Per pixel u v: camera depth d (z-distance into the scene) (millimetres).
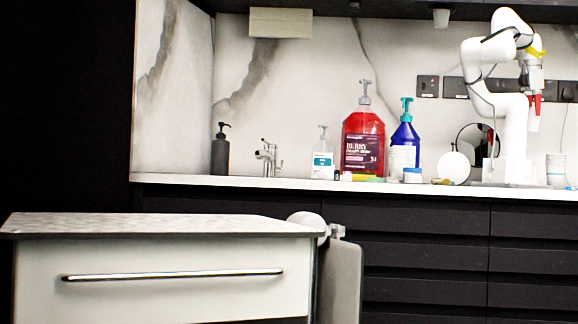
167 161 2164
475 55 1923
